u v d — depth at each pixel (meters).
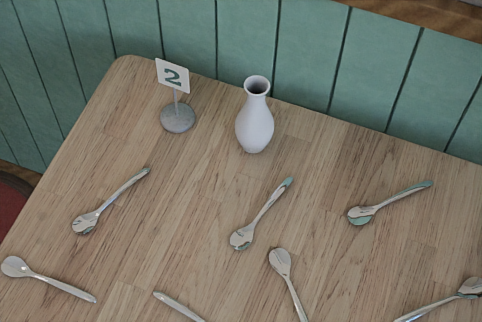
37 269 0.851
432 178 0.911
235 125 0.892
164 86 0.989
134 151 0.935
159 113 0.966
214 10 0.925
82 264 0.854
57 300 0.831
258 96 0.819
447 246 0.862
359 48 0.877
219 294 0.834
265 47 0.948
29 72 1.265
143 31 1.024
